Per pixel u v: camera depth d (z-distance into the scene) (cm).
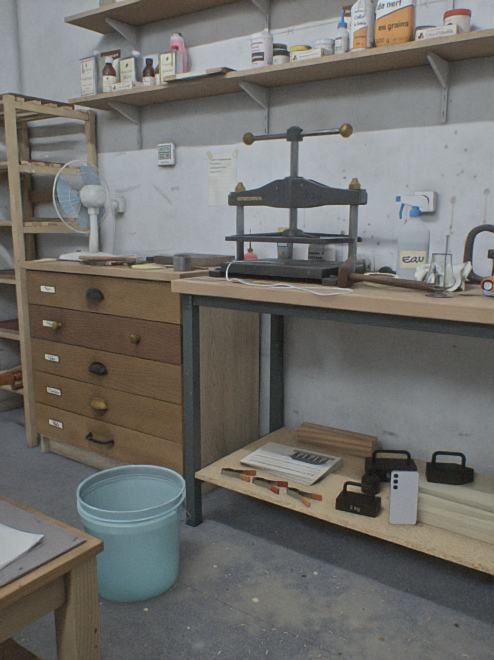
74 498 228.0
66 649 113.2
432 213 202.3
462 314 140.5
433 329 148.6
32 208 323.3
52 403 258.5
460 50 177.3
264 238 188.7
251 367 247.2
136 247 285.5
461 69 190.2
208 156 252.6
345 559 188.1
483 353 199.7
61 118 302.2
